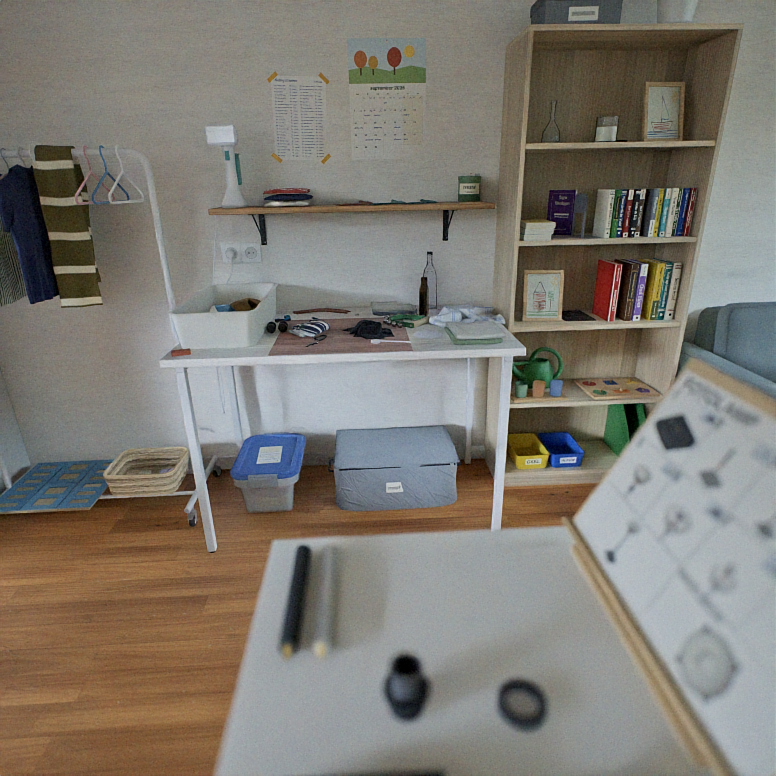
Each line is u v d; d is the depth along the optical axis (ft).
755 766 1.592
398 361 8.085
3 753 4.310
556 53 6.642
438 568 2.653
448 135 6.957
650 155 7.146
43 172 5.996
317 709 1.952
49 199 6.101
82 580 6.201
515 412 8.472
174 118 6.717
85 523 7.258
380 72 6.637
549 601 2.431
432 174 7.124
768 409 2.059
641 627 2.175
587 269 7.676
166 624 5.552
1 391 7.769
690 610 2.004
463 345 5.811
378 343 5.930
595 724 1.878
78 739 4.408
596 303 7.500
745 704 1.689
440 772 1.636
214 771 4.146
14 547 6.798
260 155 6.927
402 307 7.205
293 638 2.174
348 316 7.188
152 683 4.894
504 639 2.234
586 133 7.002
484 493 7.769
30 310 7.511
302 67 6.584
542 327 6.998
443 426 8.305
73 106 6.610
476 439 8.657
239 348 5.865
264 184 7.060
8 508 6.963
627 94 6.856
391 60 6.595
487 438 8.434
